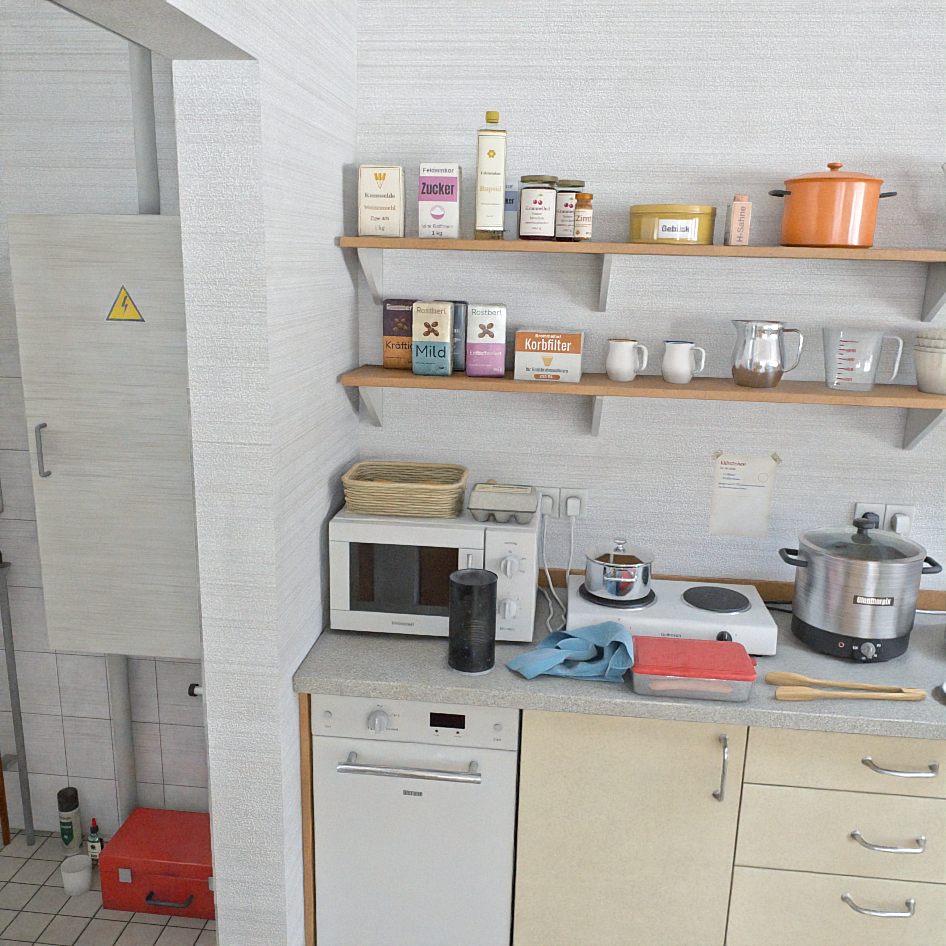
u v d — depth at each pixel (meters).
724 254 1.903
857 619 1.924
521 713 1.945
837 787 1.804
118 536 2.230
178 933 2.344
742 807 1.837
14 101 2.223
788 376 2.185
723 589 2.139
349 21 2.031
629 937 1.941
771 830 1.843
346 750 1.912
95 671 2.586
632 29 2.036
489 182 1.972
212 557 1.699
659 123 2.078
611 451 2.276
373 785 1.925
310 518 1.914
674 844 1.874
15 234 2.072
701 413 2.229
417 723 1.871
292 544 1.793
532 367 2.056
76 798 2.614
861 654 1.942
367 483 1.994
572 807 1.879
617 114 2.083
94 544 2.243
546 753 1.855
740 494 2.266
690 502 2.286
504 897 1.958
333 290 2.009
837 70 2.012
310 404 1.871
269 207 1.559
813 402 1.957
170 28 1.276
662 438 2.254
